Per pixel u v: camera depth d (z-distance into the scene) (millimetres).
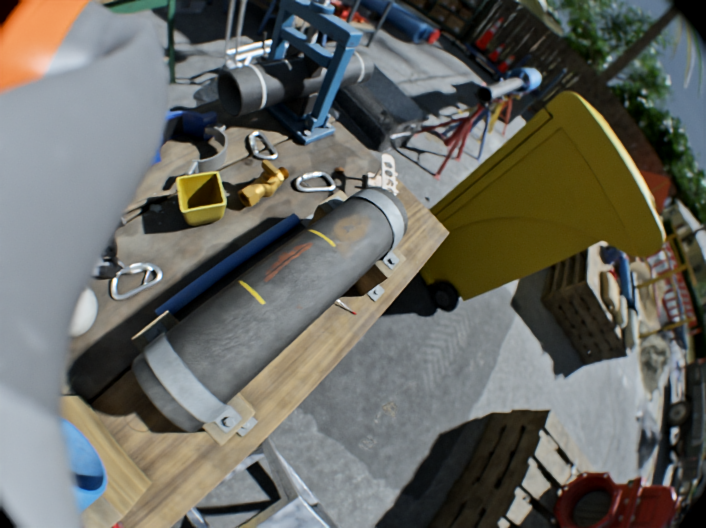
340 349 558
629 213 679
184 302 456
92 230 68
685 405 2751
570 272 2186
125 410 359
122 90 72
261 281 338
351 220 426
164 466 348
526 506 904
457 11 4492
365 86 1862
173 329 295
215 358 279
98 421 321
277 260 364
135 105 82
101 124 63
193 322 295
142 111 88
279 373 494
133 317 426
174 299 446
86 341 370
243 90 522
